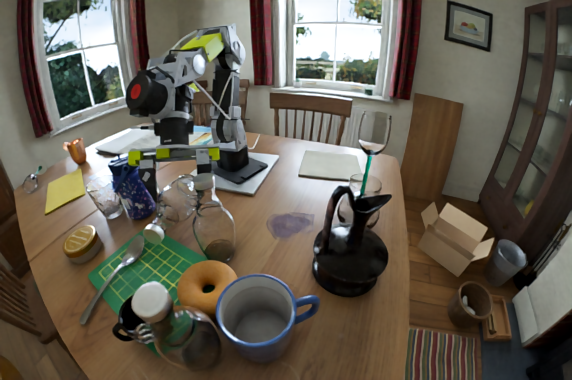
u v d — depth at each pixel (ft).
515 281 2.751
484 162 4.813
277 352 0.622
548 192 2.244
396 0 3.899
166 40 6.510
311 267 1.124
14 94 2.462
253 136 2.940
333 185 1.842
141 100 0.851
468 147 4.895
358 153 2.440
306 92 6.300
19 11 1.486
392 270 1.067
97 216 1.436
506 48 3.078
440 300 2.971
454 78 4.264
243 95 3.851
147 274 1.028
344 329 0.810
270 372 0.660
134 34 5.011
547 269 1.777
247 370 0.664
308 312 0.779
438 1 3.438
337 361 0.688
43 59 2.987
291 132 6.903
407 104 5.210
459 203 5.394
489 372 1.531
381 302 0.908
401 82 4.591
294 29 5.915
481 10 2.919
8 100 2.339
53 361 1.552
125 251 1.121
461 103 4.420
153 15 5.585
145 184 1.036
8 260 2.350
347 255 0.929
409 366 2.114
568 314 0.886
